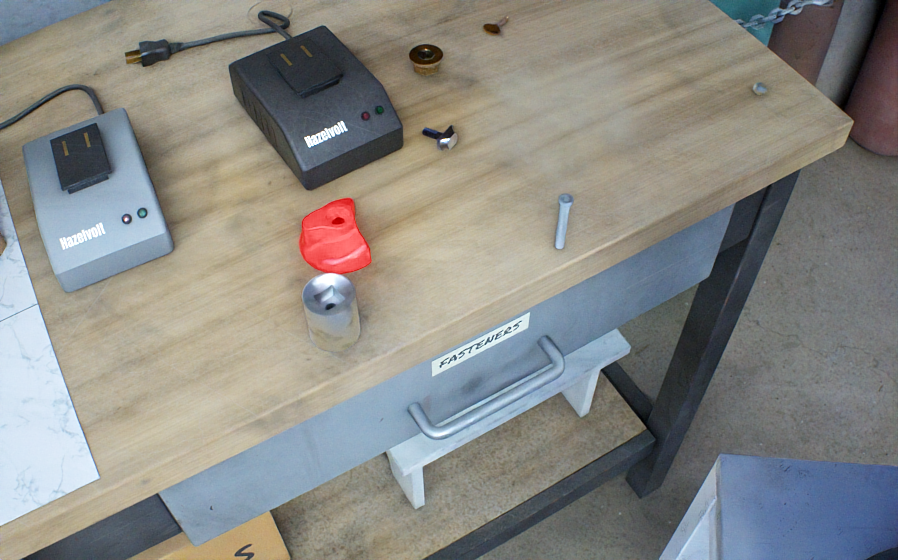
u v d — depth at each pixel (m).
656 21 0.951
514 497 1.354
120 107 0.854
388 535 1.312
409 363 0.712
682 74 0.895
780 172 0.846
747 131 0.845
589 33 0.933
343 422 0.747
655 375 1.751
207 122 0.840
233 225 0.760
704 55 0.916
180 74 0.885
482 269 0.735
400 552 1.295
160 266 0.731
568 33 0.932
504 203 0.780
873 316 1.845
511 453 1.400
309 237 0.724
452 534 1.315
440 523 1.325
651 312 1.844
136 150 0.739
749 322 1.832
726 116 0.858
